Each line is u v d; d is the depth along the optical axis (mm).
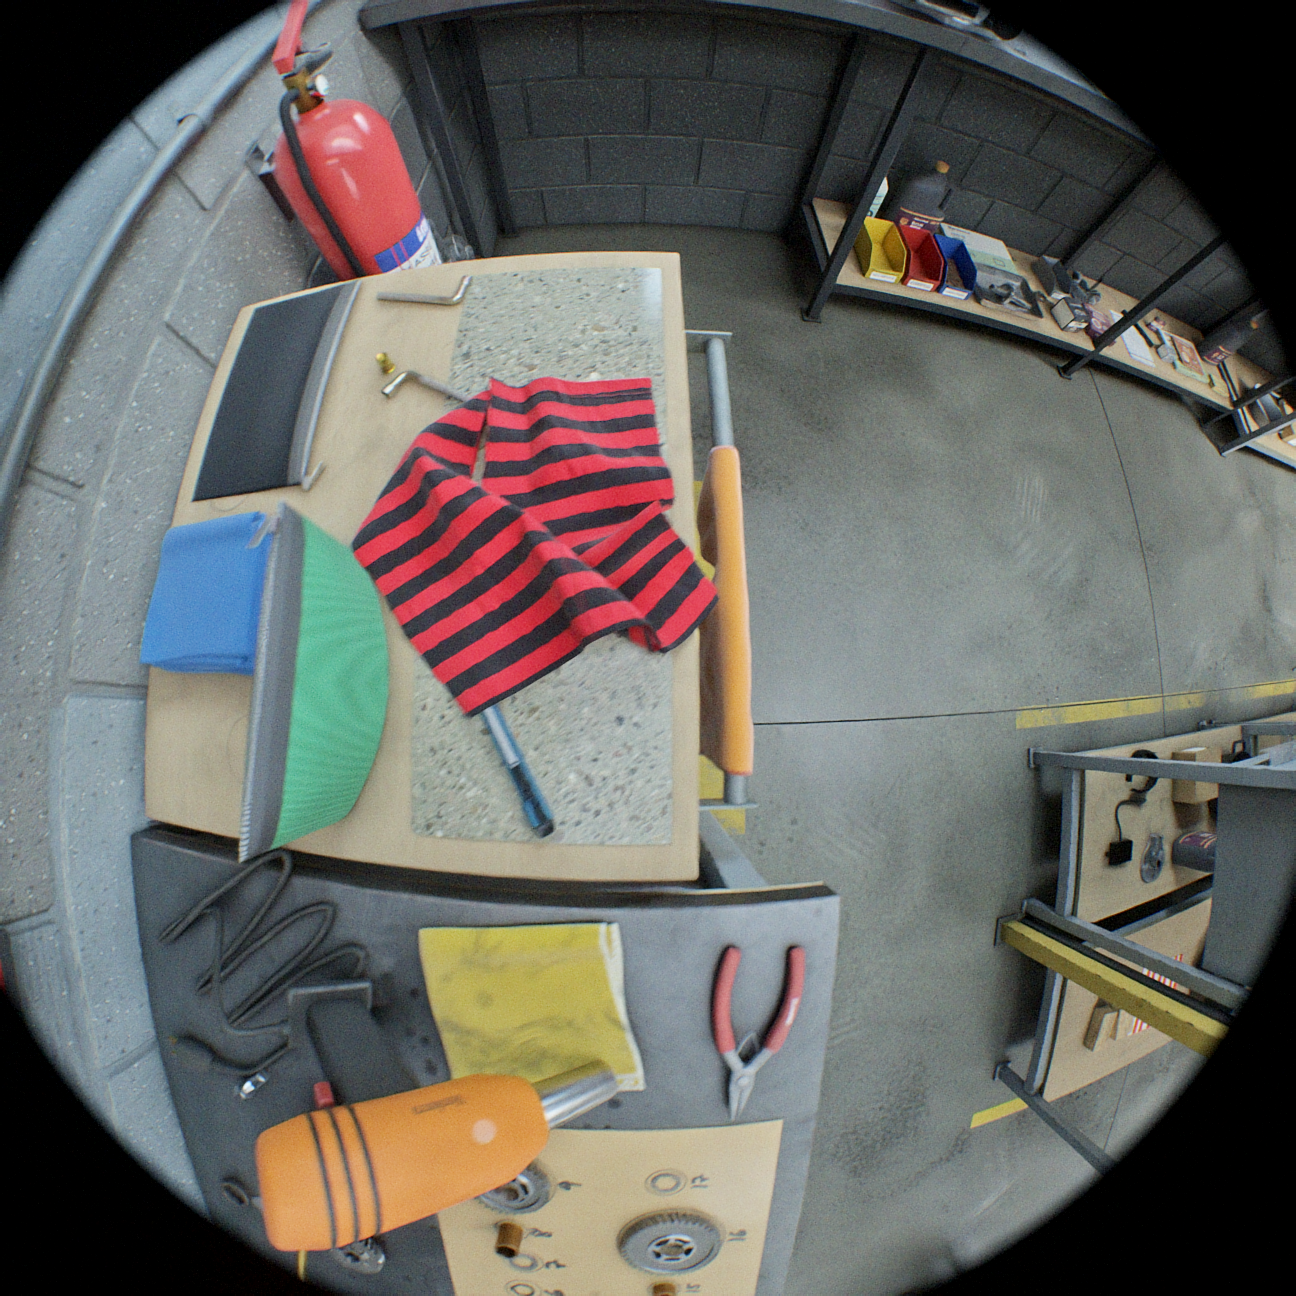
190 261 351
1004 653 1264
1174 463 1403
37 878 223
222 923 289
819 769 1214
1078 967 807
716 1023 300
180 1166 252
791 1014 300
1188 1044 463
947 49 471
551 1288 253
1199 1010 501
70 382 252
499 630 372
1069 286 1230
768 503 1325
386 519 371
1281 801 468
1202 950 909
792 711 1237
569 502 387
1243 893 508
